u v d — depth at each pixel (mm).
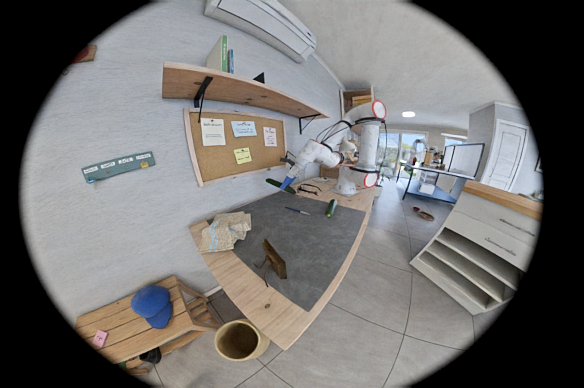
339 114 1460
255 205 667
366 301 513
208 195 538
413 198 1930
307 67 716
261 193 794
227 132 502
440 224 1019
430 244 535
